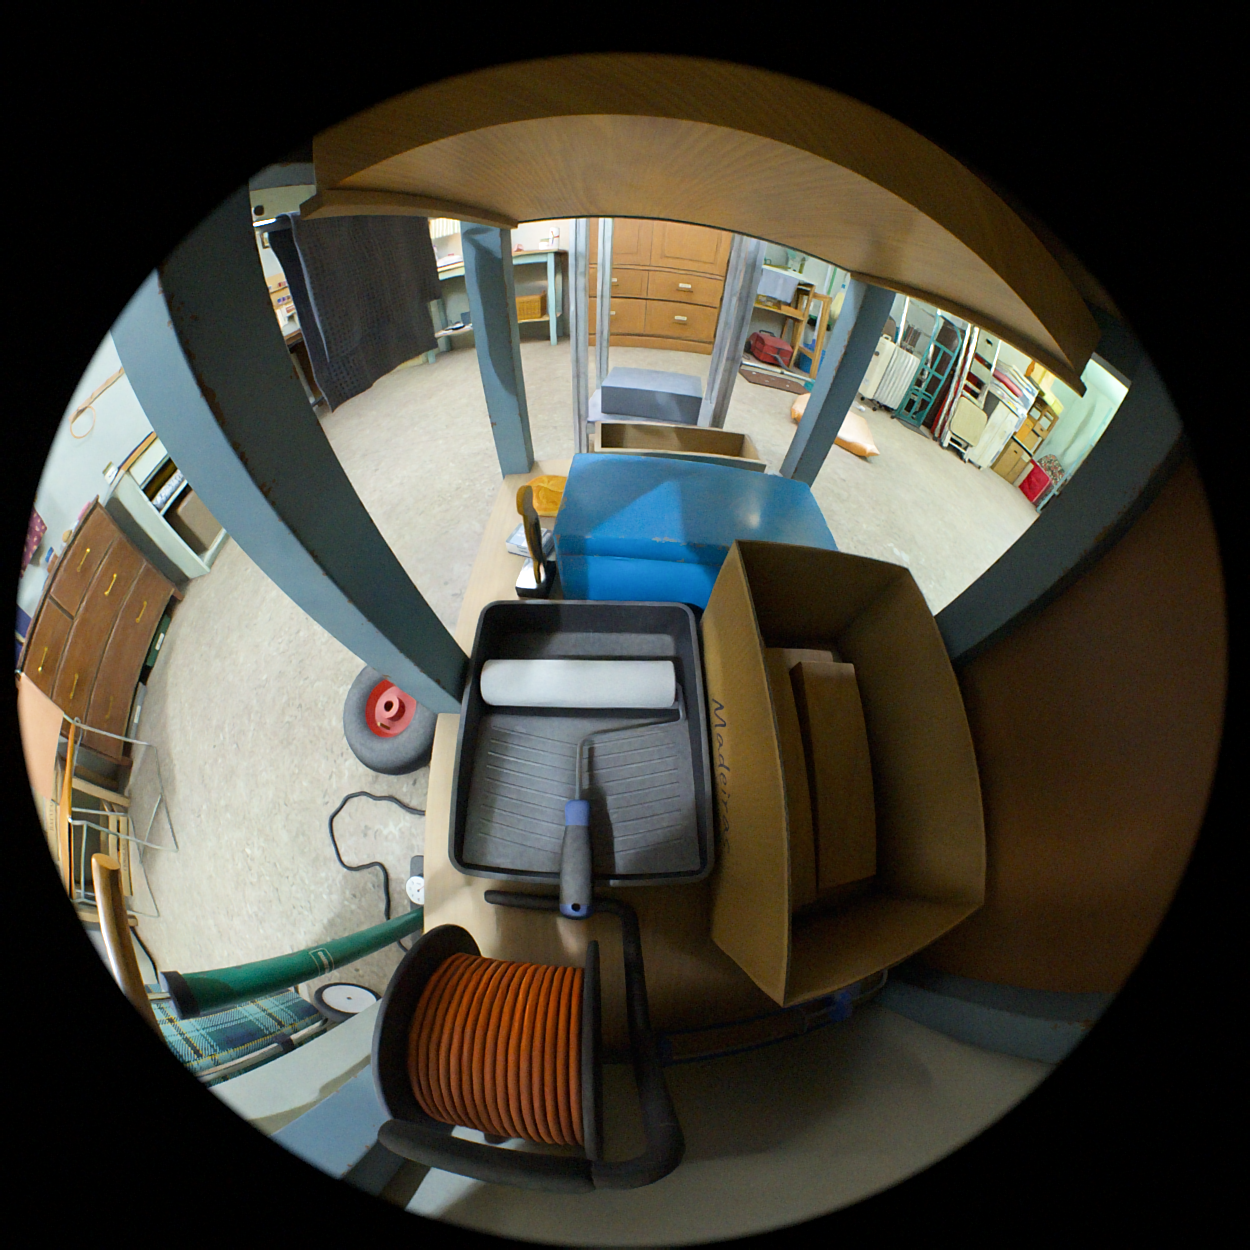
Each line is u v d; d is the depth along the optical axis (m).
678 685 0.422
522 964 0.206
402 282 0.173
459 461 1.016
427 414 1.246
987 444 1.509
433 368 1.686
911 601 0.331
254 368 0.056
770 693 0.246
